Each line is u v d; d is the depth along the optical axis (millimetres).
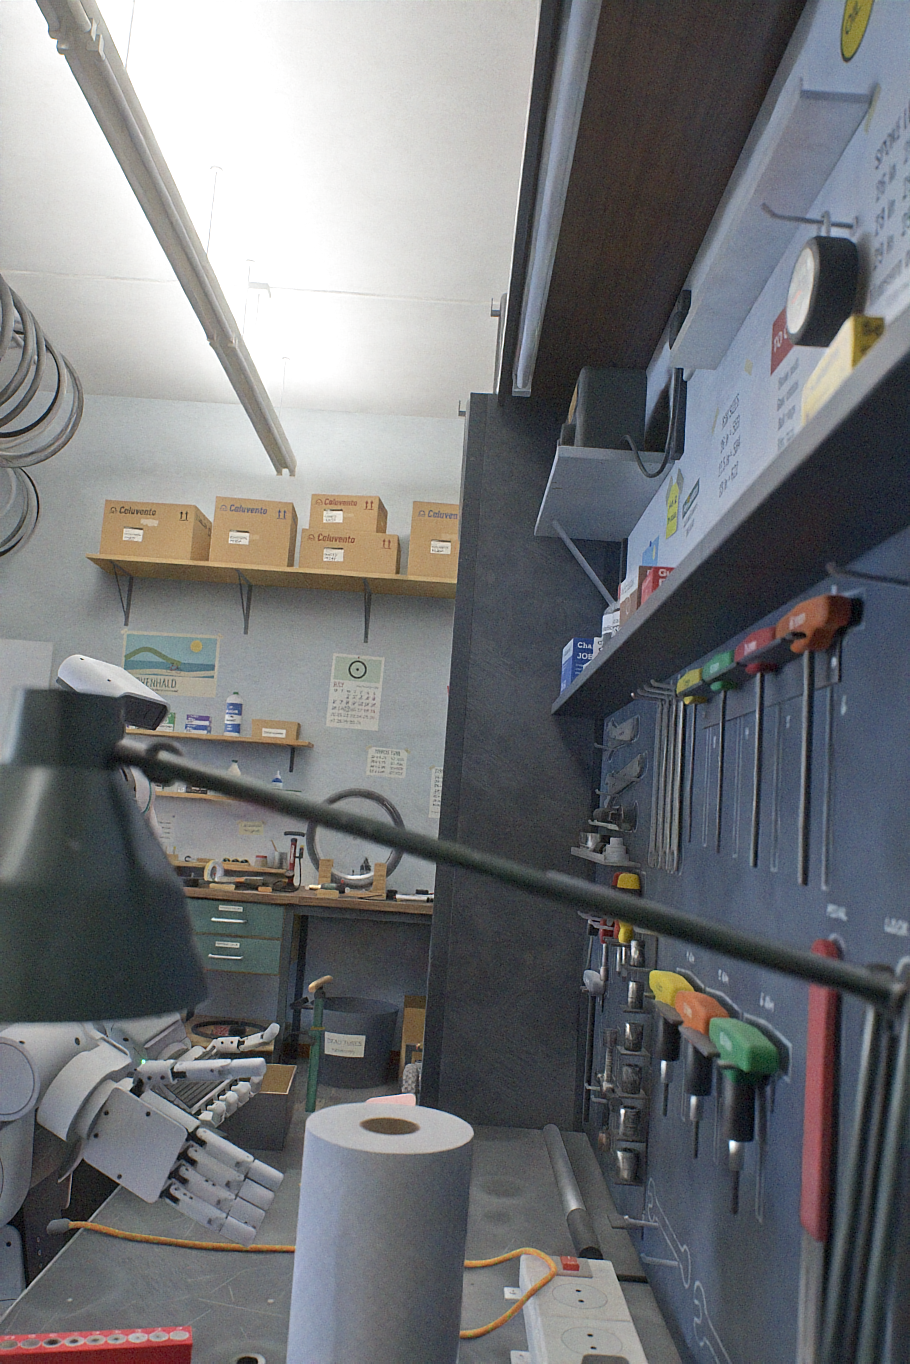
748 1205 746
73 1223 1102
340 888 5000
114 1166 943
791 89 905
